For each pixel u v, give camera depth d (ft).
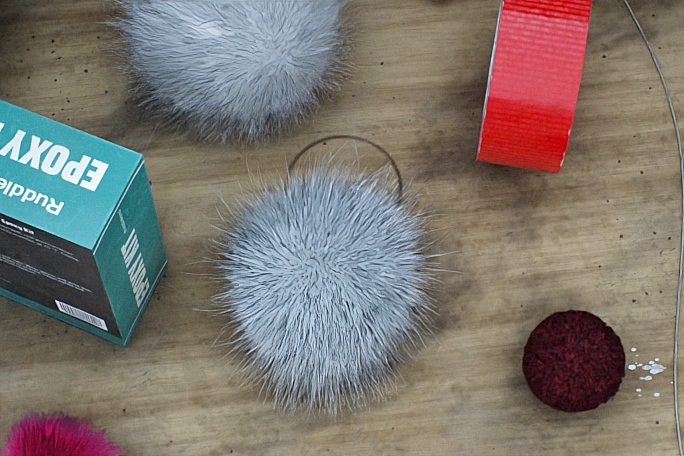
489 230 3.014
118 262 2.656
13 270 2.762
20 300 2.922
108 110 3.129
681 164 3.079
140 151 3.087
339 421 2.837
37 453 2.618
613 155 3.091
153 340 2.906
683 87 3.164
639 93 3.157
